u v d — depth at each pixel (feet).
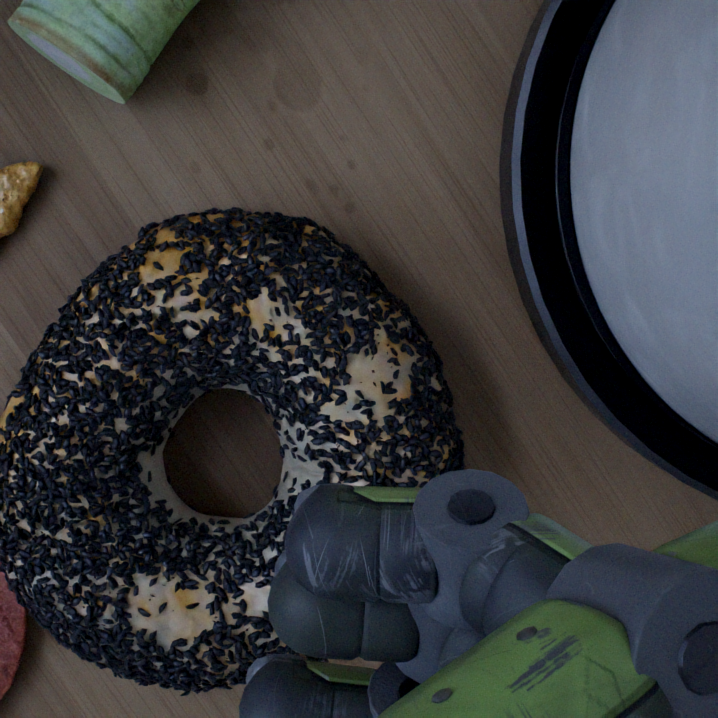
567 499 1.279
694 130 0.891
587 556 0.496
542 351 1.267
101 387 1.132
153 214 1.239
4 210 1.211
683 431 1.225
